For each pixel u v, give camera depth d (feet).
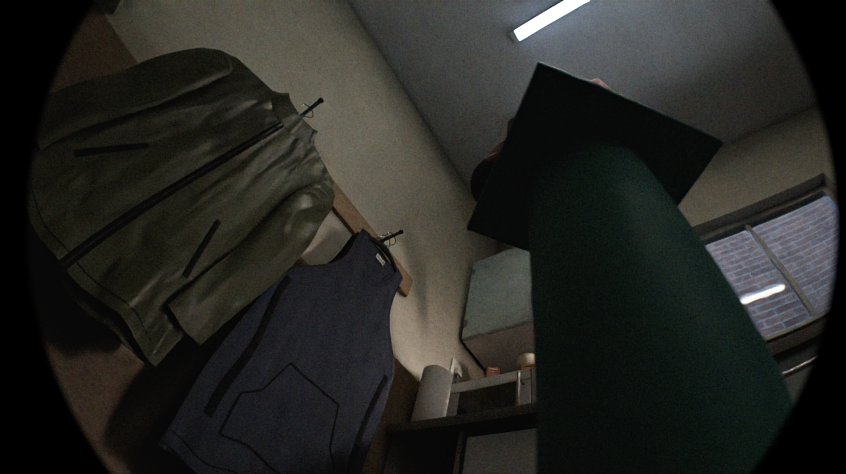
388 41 7.253
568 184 1.085
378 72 6.870
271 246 2.558
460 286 6.291
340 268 3.410
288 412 2.401
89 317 1.861
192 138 2.373
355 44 6.481
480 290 6.153
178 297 1.893
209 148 2.468
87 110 1.733
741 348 0.498
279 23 4.682
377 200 5.093
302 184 3.179
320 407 2.632
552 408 0.604
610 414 0.491
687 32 6.013
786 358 1.983
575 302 0.713
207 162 2.418
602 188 0.975
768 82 6.049
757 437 0.370
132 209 1.858
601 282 0.701
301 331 2.766
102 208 1.711
